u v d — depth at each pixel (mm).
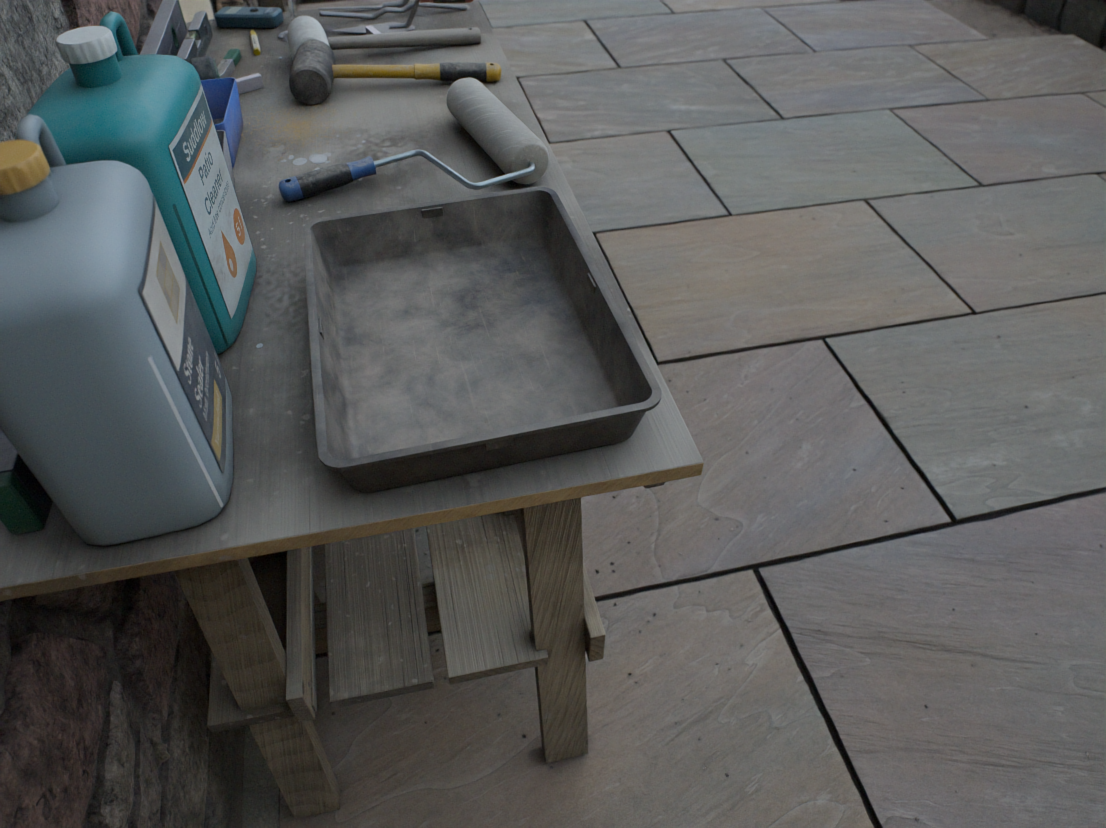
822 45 3457
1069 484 1651
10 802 639
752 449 1731
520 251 896
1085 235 2348
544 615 1035
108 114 614
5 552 607
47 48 972
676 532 1574
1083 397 1841
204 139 723
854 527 1577
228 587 888
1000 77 3216
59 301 460
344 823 1186
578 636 1075
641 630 1421
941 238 2334
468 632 1095
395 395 729
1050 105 3023
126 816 816
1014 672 1349
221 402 667
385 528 636
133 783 859
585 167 2644
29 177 475
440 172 1035
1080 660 1362
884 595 1462
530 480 658
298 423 707
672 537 1565
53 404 502
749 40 3496
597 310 755
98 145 606
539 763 1251
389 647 1079
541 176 999
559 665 1103
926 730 1280
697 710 1313
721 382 1884
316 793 1155
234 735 1275
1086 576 1485
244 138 1115
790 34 3552
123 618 954
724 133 2823
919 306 2095
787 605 1451
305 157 1070
